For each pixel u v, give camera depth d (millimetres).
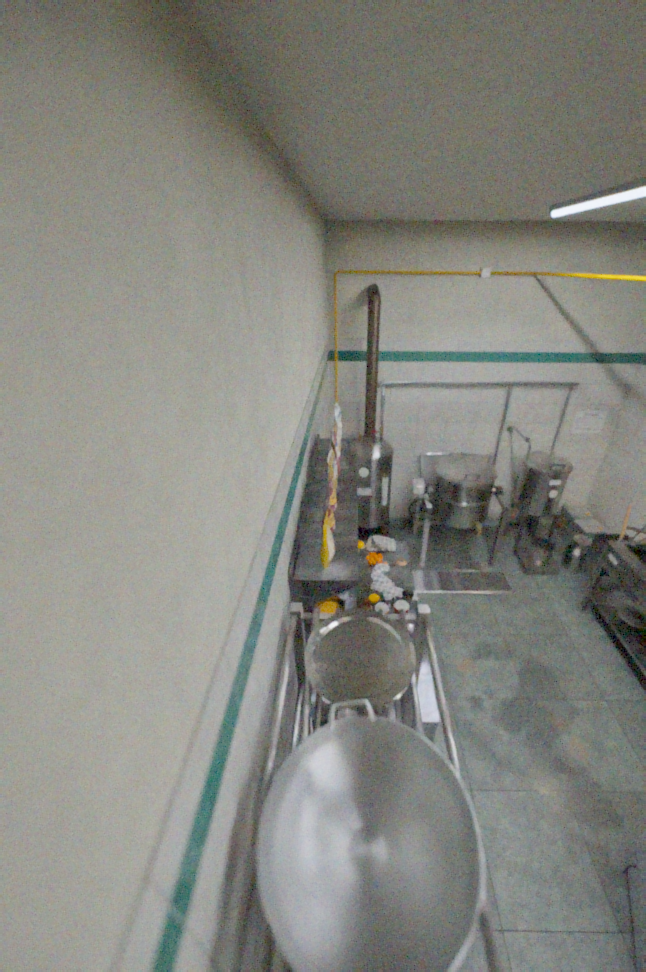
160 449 462
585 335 3493
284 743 1340
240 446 793
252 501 893
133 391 404
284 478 1288
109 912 371
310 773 819
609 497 4019
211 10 527
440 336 3508
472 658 3039
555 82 727
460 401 3815
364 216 2824
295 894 669
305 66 675
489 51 623
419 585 3722
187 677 545
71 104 311
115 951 382
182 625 527
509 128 975
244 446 822
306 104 837
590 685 2850
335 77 714
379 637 1169
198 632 583
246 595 831
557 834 2104
